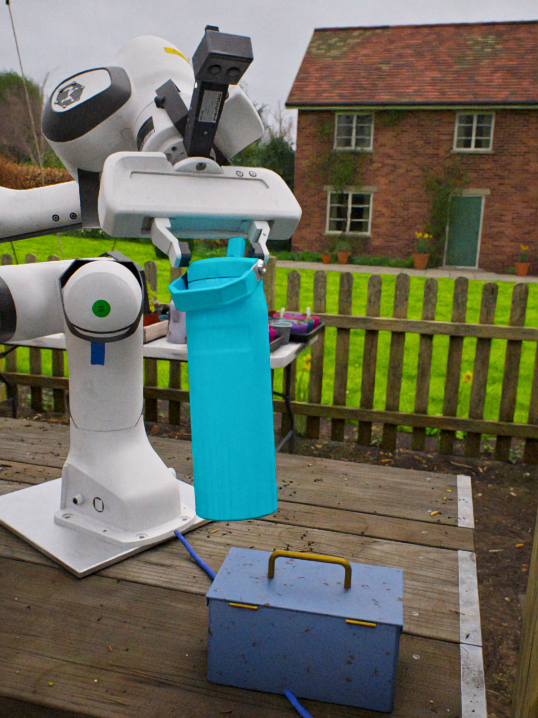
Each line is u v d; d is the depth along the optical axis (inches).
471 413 139.86
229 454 22.33
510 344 135.23
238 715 24.68
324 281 141.56
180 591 32.97
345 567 26.12
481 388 138.35
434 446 149.70
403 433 159.40
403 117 701.32
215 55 21.79
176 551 36.59
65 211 31.45
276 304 383.69
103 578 33.61
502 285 545.41
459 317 136.53
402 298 138.49
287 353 103.70
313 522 40.73
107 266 34.97
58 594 32.06
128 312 34.33
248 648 25.60
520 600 89.57
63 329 39.02
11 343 112.32
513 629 83.27
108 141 27.58
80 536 36.90
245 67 22.69
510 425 136.97
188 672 26.91
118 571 34.32
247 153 1068.36
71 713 24.67
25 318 36.11
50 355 225.77
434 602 32.56
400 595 25.97
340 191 736.40
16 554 35.63
